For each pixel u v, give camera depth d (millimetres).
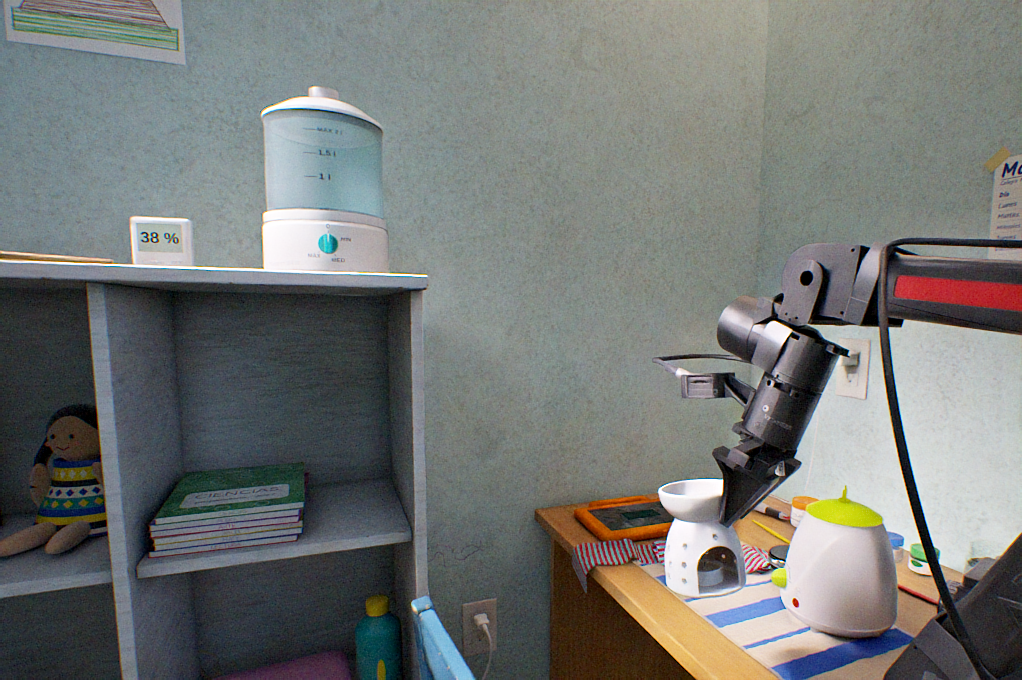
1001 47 831
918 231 961
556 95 1085
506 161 1062
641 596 802
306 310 935
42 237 801
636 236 1192
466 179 1036
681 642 689
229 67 868
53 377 809
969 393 893
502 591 1164
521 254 1095
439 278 1038
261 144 898
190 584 896
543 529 1185
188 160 861
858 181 1066
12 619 822
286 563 968
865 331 1065
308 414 955
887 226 1014
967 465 900
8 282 623
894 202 1000
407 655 903
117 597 628
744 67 1251
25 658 834
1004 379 846
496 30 1025
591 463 1213
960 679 402
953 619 314
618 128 1146
